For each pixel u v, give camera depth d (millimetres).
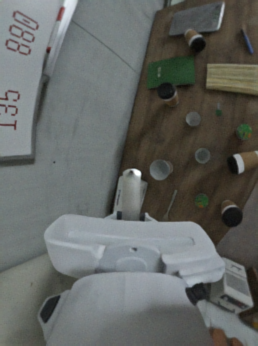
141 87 449
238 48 171
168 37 303
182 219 417
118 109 441
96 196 540
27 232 298
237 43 166
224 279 618
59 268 85
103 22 198
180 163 403
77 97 291
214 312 496
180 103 363
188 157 381
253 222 711
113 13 194
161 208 474
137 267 85
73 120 317
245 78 190
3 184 209
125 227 131
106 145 471
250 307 344
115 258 87
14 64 122
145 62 406
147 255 85
